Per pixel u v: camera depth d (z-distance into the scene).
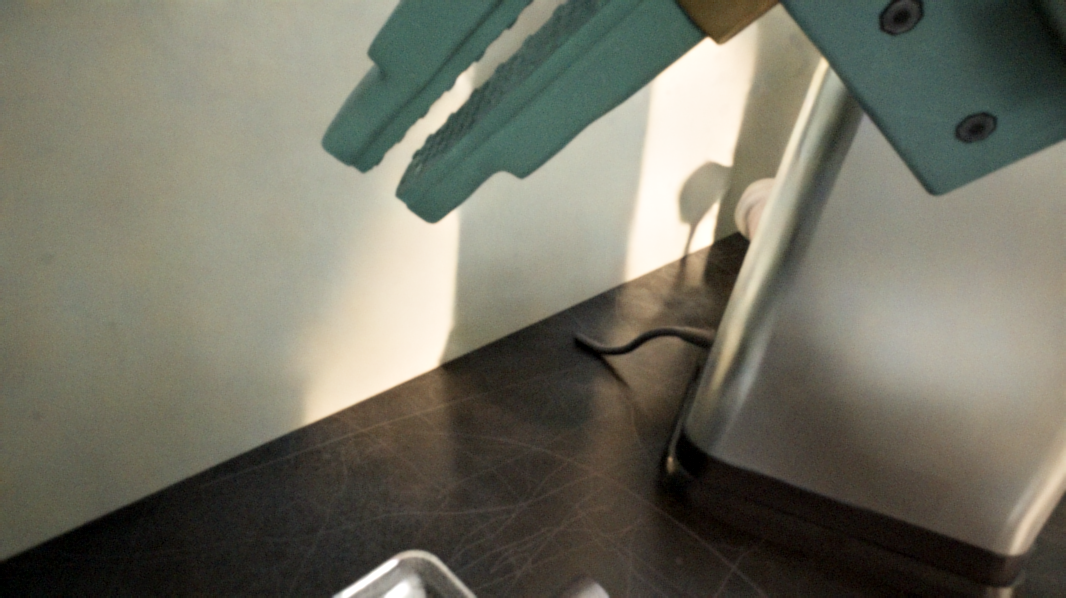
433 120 0.250
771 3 0.084
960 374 0.184
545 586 0.206
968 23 0.073
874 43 0.076
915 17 0.073
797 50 0.472
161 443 0.218
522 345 0.335
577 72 0.100
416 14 0.097
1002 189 0.164
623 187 0.371
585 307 0.380
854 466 0.206
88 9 0.158
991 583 0.201
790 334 0.199
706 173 0.441
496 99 0.109
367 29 0.215
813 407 0.205
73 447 0.197
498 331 0.336
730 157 0.460
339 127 0.118
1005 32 0.073
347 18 0.208
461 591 0.187
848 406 0.200
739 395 0.214
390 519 0.224
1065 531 0.253
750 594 0.212
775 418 0.211
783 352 0.202
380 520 0.223
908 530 0.205
